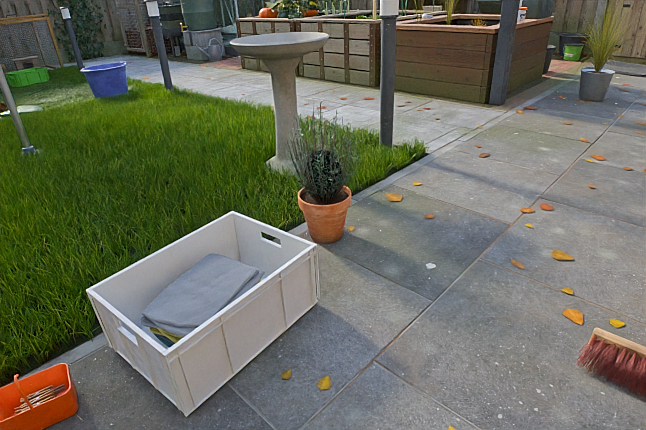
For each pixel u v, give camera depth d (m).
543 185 1.904
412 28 3.352
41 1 6.347
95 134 2.823
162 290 1.212
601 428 0.864
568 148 2.296
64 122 3.177
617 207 1.693
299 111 3.231
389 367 1.047
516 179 1.974
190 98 3.725
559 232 1.552
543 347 1.072
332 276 1.390
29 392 0.972
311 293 1.226
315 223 1.513
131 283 1.122
